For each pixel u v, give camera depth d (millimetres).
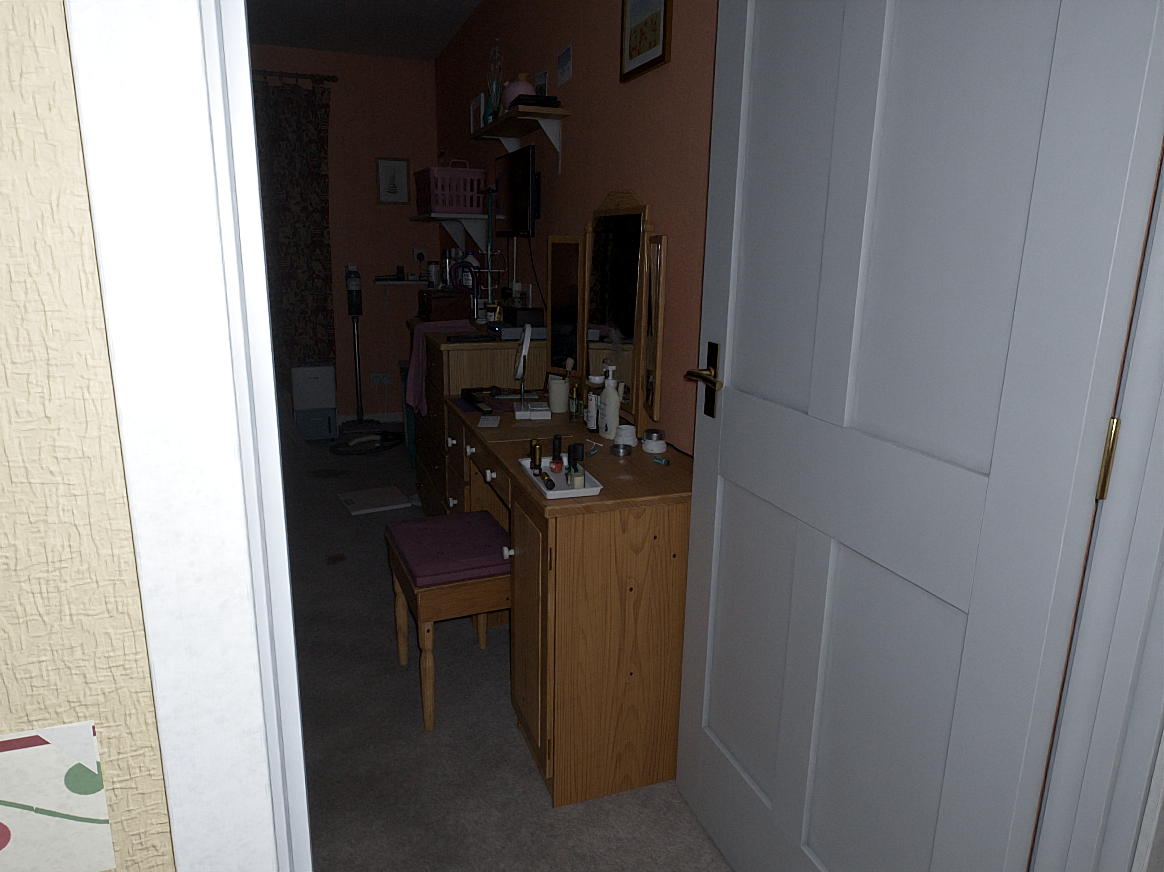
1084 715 866
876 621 1137
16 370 378
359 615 2631
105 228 365
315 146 4813
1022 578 879
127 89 356
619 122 2256
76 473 398
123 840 450
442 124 4899
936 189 979
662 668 1761
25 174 361
